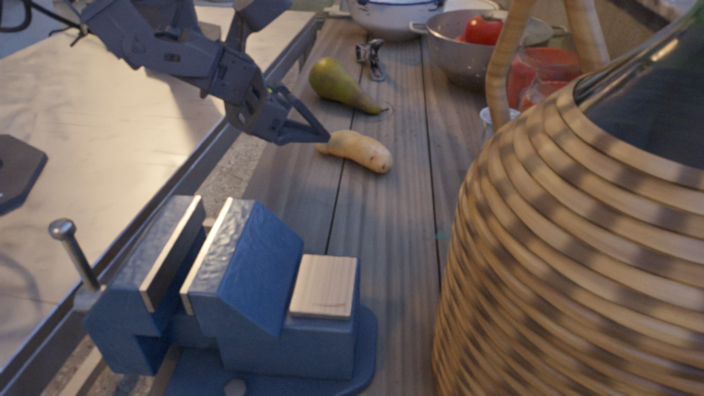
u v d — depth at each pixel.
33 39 1.498
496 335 0.222
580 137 0.191
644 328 0.165
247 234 0.294
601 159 0.181
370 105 0.652
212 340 0.325
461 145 0.597
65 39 0.873
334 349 0.292
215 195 1.833
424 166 0.557
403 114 0.668
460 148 0.591
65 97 0.665
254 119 0.405
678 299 0.160
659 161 0.168
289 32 0.907
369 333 0.348
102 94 0.673
